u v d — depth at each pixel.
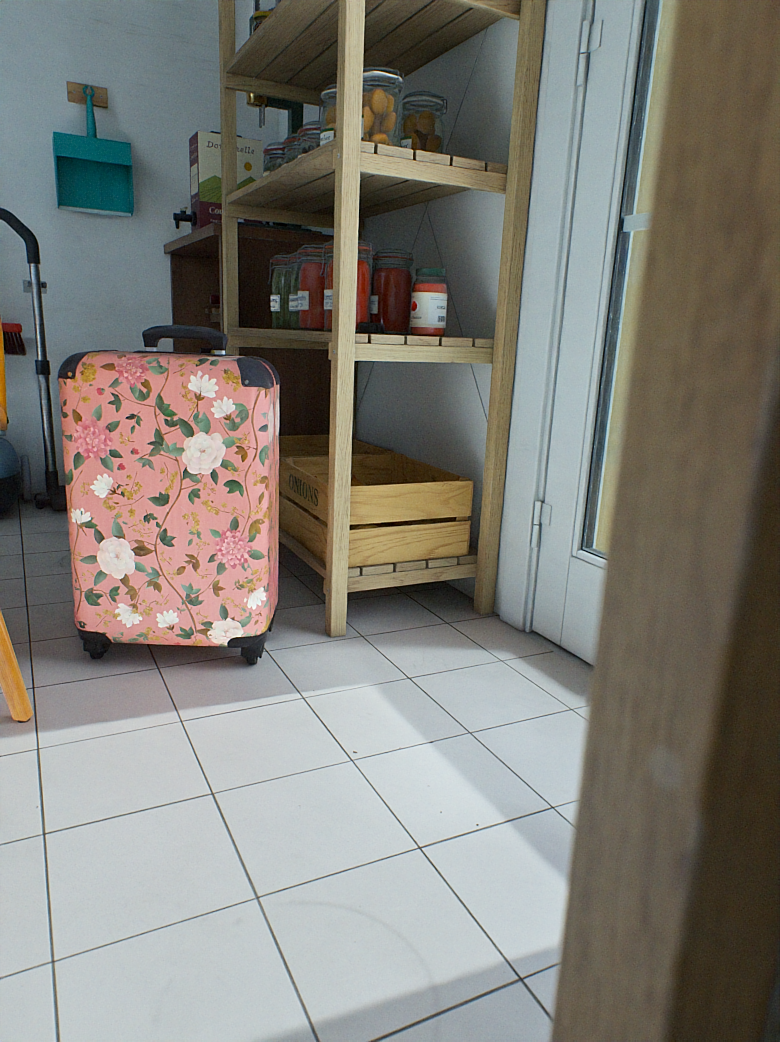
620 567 0.205
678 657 0.189
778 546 0.173
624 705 0.207
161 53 2.483
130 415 1.213
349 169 1.288
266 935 0.764
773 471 0.166
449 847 0.904
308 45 1.664
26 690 1.242
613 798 0.214
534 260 1.440
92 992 0.694
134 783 1.004
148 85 2.488
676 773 0.192
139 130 2.508
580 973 0.234
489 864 0.878
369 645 1.474
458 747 1.123
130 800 0.968
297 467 1.803
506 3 1.376
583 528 1.415
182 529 1.262
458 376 1.743
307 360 2.205
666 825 0.197
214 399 1.206
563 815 0.974
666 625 0.191
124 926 0.769
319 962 0.734
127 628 1.307
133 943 0.748
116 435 1.221
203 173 2.138
